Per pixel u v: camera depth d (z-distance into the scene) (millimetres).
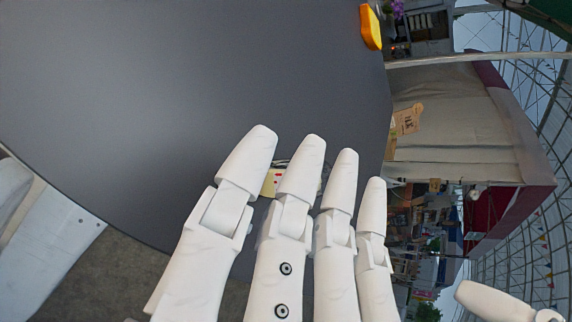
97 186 61
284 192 58
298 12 214
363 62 440
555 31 695
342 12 335
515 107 1681
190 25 104
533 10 1036
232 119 145
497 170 1370
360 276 61
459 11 7825
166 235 94
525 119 1541
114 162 70
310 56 243
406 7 4118
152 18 79
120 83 70
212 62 124
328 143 289
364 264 63
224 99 137
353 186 79
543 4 925
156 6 79
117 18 61
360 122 415
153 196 90
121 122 73
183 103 108
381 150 587
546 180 1076
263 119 176
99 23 53
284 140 203
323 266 52
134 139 80
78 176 52
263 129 59
